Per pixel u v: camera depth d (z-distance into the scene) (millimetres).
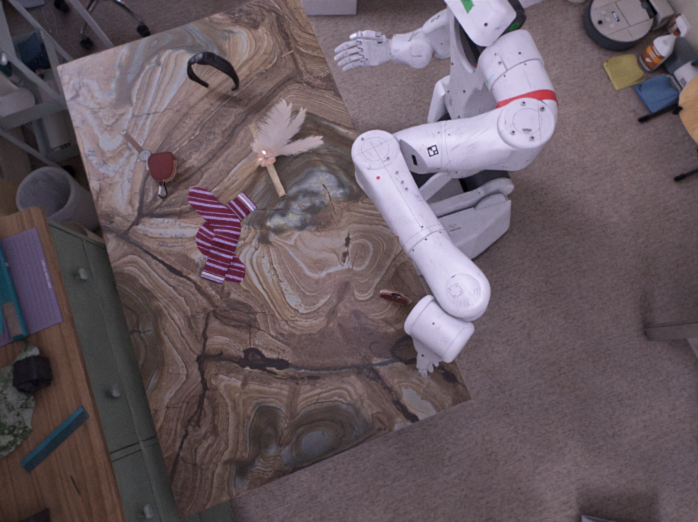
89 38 2179
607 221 2002
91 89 1336
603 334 1889
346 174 1270
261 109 1318
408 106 2137
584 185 2041
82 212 1849
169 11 2265
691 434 1798
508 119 718
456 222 1608
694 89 1874
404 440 1798
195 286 1199
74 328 1102
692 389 1837
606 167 2060
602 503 1743
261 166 1277
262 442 1110
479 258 1967
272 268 1209
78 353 1079
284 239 1228
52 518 996
